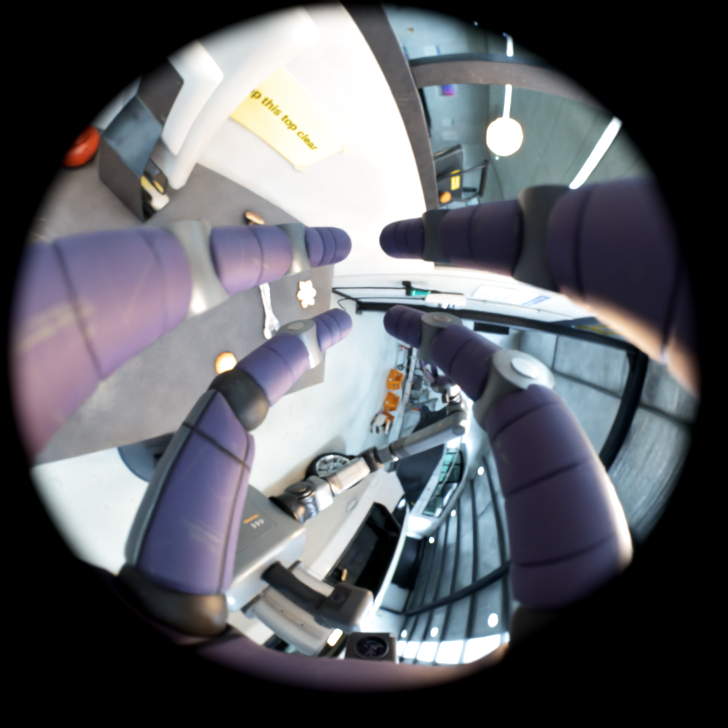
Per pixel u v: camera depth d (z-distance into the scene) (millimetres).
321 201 435
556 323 1287
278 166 271
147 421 186
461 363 52
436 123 1808
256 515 277
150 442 392
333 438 2497
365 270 1123
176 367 251
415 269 973
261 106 99
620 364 948
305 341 74
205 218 235
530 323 1547
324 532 1028
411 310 83
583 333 1135
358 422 3356
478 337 53
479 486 5547
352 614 80
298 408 1719
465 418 459
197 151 78
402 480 4749
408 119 148
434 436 498
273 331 487
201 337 298
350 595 122
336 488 490
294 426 1683
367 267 1059
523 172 1125
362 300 2415
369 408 3842
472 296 1275
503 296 1048
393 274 1130
